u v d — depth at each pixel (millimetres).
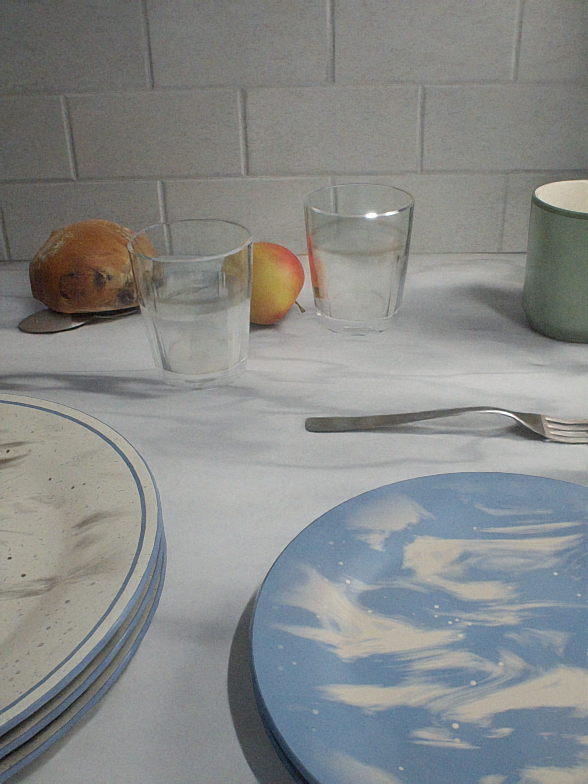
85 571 341
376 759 276
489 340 601
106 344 613
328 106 696
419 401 529
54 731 289
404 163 718
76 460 411
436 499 396
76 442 422
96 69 685
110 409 530
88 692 305
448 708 300
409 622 338
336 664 317
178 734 315
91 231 629
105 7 661
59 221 753
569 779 272
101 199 742
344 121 702
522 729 290
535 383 545
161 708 326
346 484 454
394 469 465
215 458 479
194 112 701
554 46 666
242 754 307
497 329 617
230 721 320
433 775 274
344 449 483
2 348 612
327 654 320
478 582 357
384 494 396
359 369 568
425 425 504
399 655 322
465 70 678
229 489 452
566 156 710
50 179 734
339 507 387
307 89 689
